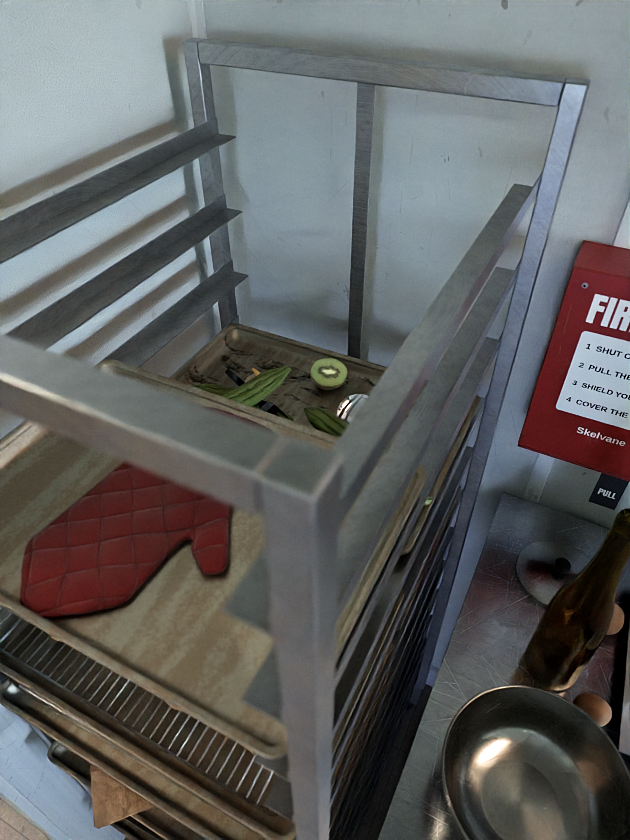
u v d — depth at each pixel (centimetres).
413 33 74.3
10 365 26.7
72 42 69.4
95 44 72.2
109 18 72.9
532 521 107.1
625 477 89.6
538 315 89.6
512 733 79.7
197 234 88.7
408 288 97.1
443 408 56.7
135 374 78.9
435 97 77.7
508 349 85.2
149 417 24.1
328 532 23.9
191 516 62.4
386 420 41.6
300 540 22.9
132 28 76.4
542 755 78.2
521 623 92.5
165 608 55.6
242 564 59.1
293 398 95.2
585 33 66.5
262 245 105.5
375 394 43.6
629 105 68.7
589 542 103.7
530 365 95.5
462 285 55.2
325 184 92.6
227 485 22.9
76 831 124.3
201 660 51.9
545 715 78.2
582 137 72.8
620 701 83.7
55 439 72.4
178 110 88.5
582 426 87.4
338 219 95.3
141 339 86.7
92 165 77.4
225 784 63.3
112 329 90.2
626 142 71.1
